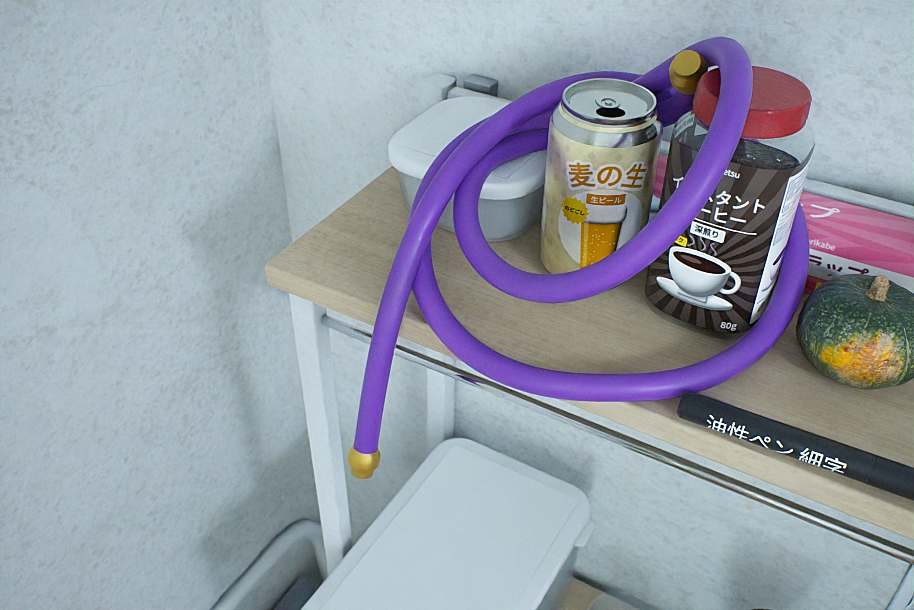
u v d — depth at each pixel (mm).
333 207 877
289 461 1082
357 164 828
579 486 919
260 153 846
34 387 697
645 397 489
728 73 450
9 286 647
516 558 782
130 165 710
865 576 789
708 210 491
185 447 892
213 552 999
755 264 500
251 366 947
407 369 958
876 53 550
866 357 478
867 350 477
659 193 587
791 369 520
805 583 831
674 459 540
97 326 735
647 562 931
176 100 730
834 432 481
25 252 649
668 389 488
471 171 558
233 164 817
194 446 904
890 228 553
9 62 590
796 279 523
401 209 649
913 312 486
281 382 1009
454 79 701
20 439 702
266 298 931
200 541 969
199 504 945
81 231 688
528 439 920
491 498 834
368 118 790
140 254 751
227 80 775
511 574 770
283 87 822
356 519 1190
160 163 737
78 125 654
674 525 879
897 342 476
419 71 734
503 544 794
